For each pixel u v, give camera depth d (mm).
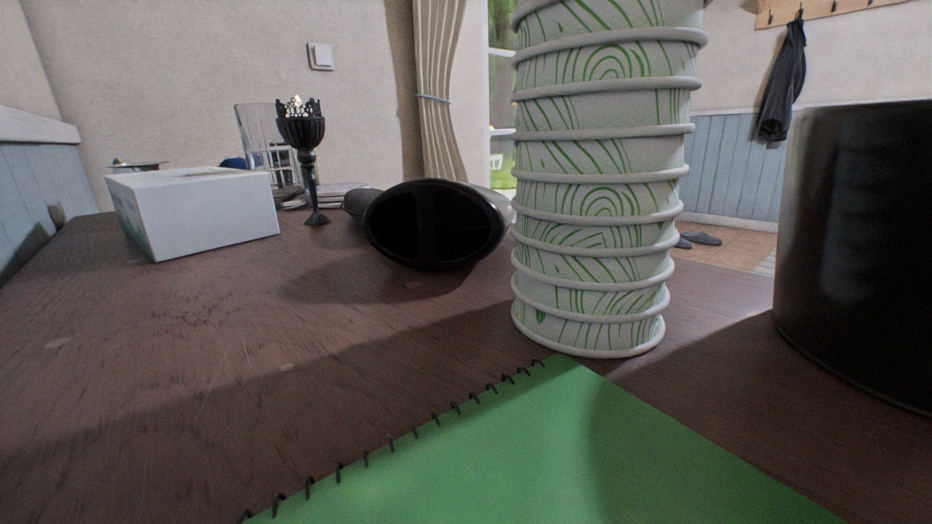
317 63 1123
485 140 1801
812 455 113
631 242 149
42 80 736
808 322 154
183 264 322
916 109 109
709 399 138
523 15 145
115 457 125
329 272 285
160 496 111
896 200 117
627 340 164
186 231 341
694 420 129
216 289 264
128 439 133
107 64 847
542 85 144
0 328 222
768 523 84
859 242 129
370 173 1335
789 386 142
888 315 125
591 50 130
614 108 133
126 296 259
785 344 168
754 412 131
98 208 885
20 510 109
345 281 266
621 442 107
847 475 106
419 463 104
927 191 110
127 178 394
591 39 126
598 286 153
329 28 1141
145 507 108
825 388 140
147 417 143
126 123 889
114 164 558
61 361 184
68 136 712
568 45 131
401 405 143
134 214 335
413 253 295
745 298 212
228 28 978
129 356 185
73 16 799
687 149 3146
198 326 212
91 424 141
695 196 3184
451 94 1494
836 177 134
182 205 335
